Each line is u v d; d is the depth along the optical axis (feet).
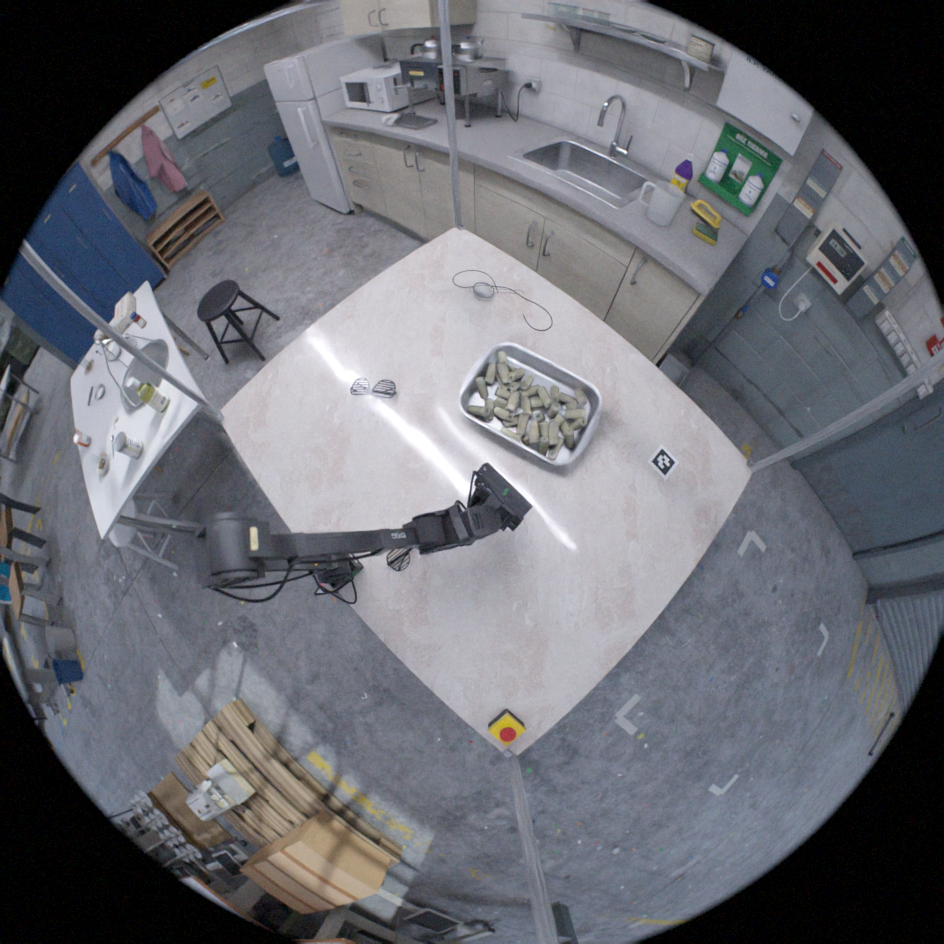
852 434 3.729
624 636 2.833
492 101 4.168
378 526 3.151
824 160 1.382
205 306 5.066
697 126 2.500
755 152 2.180
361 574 3.043
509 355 3.521
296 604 5.158
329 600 5.176
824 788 3.054
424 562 3.062
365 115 4.418
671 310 3.802
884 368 2.543
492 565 3.042
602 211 3.324
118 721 4.237
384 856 3.450
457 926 2.884
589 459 3.259
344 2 1.806
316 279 6.863
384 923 3.011
